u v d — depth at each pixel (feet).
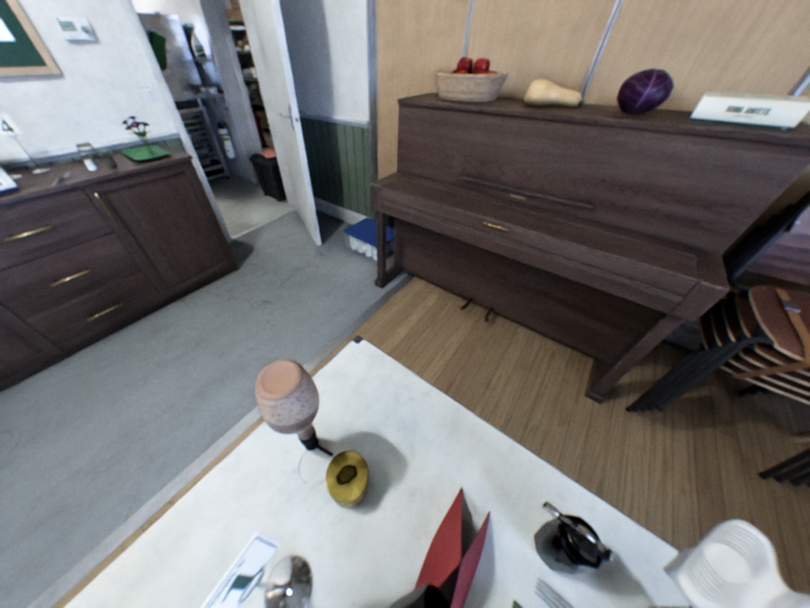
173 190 5.389
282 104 6.494
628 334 4.320
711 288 2.814
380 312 6.003
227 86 9.674
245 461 1.738
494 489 1.613
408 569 1.369
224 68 9.398
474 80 4.044
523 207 4.194
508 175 4.231
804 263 3.317
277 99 6.873
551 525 1.304
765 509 3.388
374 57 5.926
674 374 3.630
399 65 5.708
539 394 4.543
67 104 4.898
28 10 4.245
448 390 4.615
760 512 3.367
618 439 4.010
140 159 4.936
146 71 5.493
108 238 4.901
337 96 6.897
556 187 3.913
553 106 3.906
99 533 3.291
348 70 6.335
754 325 3.050
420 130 4.751
